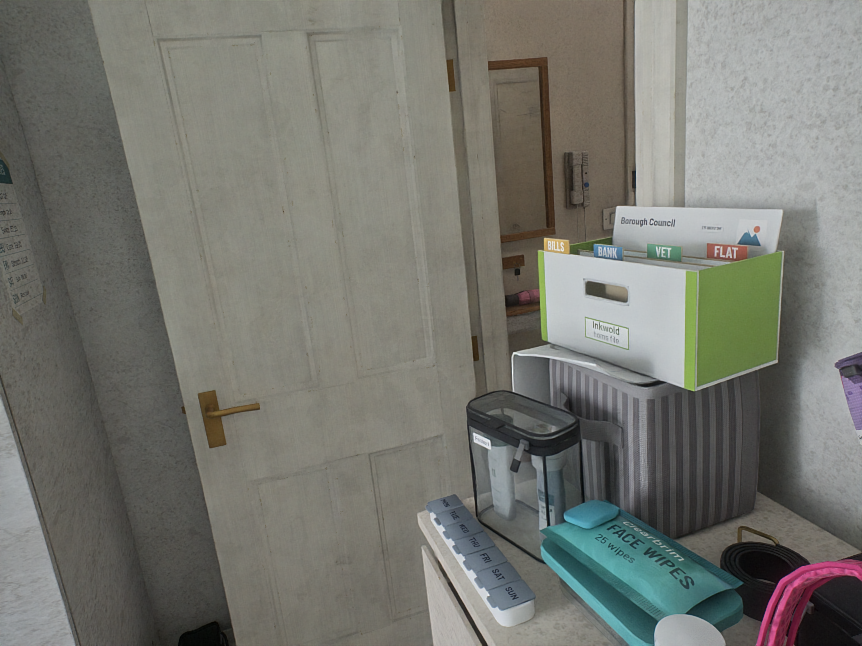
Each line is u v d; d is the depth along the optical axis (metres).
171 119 1.347
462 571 0.671
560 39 2.210
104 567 1.399
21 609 1.105
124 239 1.564
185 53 1.339
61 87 1.454
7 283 1.139
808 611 0.500
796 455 0.727
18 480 1.057
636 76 0.851
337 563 1.726
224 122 1.391
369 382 1.619
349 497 1.677
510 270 2.345
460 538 0.692
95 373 1.610
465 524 0.716
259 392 1.549
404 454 1.712
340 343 1.572
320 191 1.473
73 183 1.502
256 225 1.460
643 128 0.844
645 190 0.865
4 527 1.067
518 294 2.222
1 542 1.070
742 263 0.600
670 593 0.510
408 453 1.715
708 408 0.652
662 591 0.513
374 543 1.732
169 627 1.827
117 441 1.665
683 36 0.766
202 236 1.425
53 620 1.127
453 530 0.707
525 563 0.673
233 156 1.412
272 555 1.662
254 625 1.677
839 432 0.668
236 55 1.368
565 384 0.761
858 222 0.606
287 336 1.541
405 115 1.499
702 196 0.790
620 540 0.570
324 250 1.507
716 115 0.746
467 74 1.552
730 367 0.622
